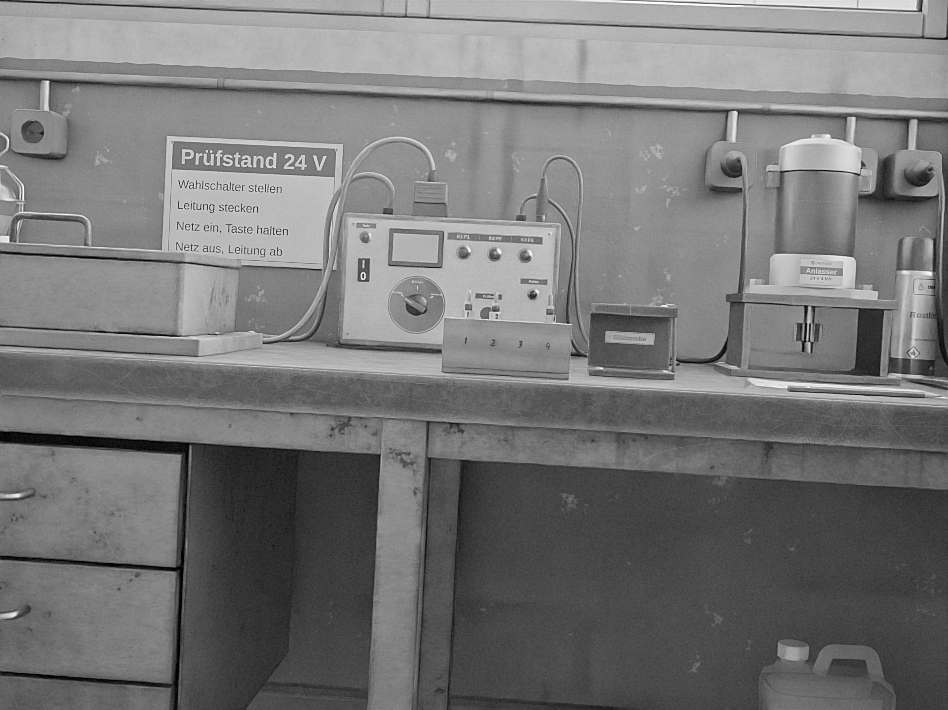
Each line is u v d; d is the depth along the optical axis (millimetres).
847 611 1993
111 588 1326
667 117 1980
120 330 1381
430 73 2000
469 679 2036
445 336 1313
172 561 1321
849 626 1993
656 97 1979
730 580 2003
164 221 2033
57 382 1286
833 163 1563
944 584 1981
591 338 1480
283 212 2020
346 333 1771
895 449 1287
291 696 2056
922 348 1781
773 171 1614
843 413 1237
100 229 2045
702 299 1987
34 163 2047
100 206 2043
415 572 1310
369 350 1749
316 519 2041
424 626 1910
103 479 1322
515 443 1311
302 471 2039
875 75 1957
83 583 1328
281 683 2056
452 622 1909
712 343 1989
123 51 2030
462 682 2037
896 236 1964
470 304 1327
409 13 2069
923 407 1232
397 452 1306
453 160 2004
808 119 1966
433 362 1512
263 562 1713
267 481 1709
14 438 1909
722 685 2010
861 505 1985
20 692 1337
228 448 1485
